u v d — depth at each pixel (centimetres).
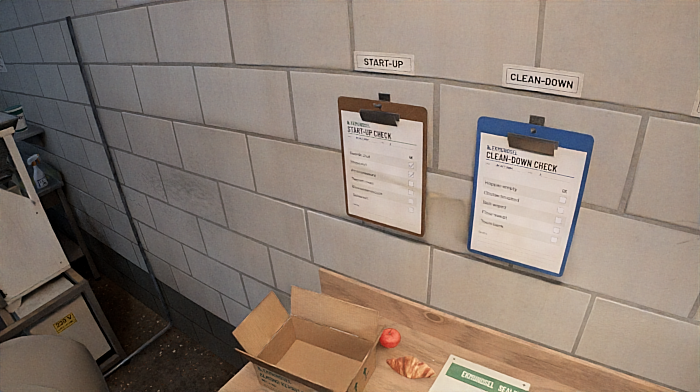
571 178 75.2
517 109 78.2
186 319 235.8
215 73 123.2
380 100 95.0
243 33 109.4
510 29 71.8
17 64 229.1
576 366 94.2
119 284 291.9
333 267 132.5
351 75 96.8
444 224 101.0
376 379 107.6
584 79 68.3
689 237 68.4
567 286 88.7
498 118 79.1
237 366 223.6
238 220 151.8
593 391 94.3
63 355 28.6
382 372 109.5
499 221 88.7
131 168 187.7
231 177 142.2
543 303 94.2
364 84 95.9
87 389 27.6
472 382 102.2
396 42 86.3
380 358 113.8
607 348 88.8
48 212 338.0
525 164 79.6
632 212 73.1
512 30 71.7
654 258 74.1
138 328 255.7
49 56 193.0
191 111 139.1
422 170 94.5
